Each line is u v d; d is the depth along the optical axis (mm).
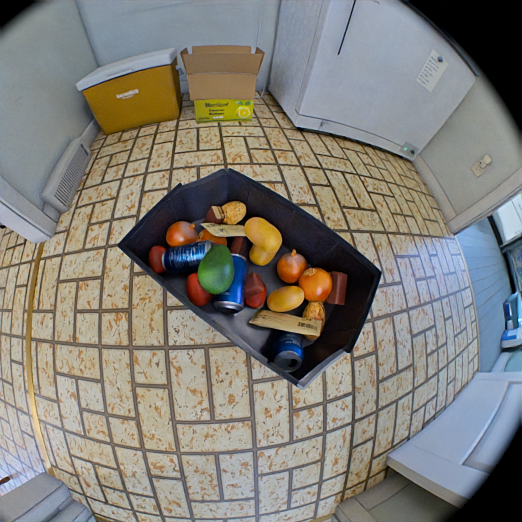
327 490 287
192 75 471
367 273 352
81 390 392
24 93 207
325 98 486
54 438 327
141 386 406
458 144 323
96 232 535
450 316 434
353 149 687
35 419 336
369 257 508
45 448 303
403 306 458
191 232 438
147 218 374
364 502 208
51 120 392
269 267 493
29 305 457
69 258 510
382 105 426
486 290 457
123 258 506
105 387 400
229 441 365
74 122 530
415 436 291
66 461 302
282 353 325
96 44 369
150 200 566
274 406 393
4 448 249
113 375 412
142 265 343
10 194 307
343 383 401
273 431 371
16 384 369
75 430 349
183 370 422
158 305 468
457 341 397
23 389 368
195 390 407
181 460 345
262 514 271
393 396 372
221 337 446
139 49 497
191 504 290
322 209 557
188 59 383
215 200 487
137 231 365
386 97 379
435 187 601
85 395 388
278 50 499
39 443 305
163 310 464
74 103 480
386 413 357
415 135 497
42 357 411
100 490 279
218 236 439
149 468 330
